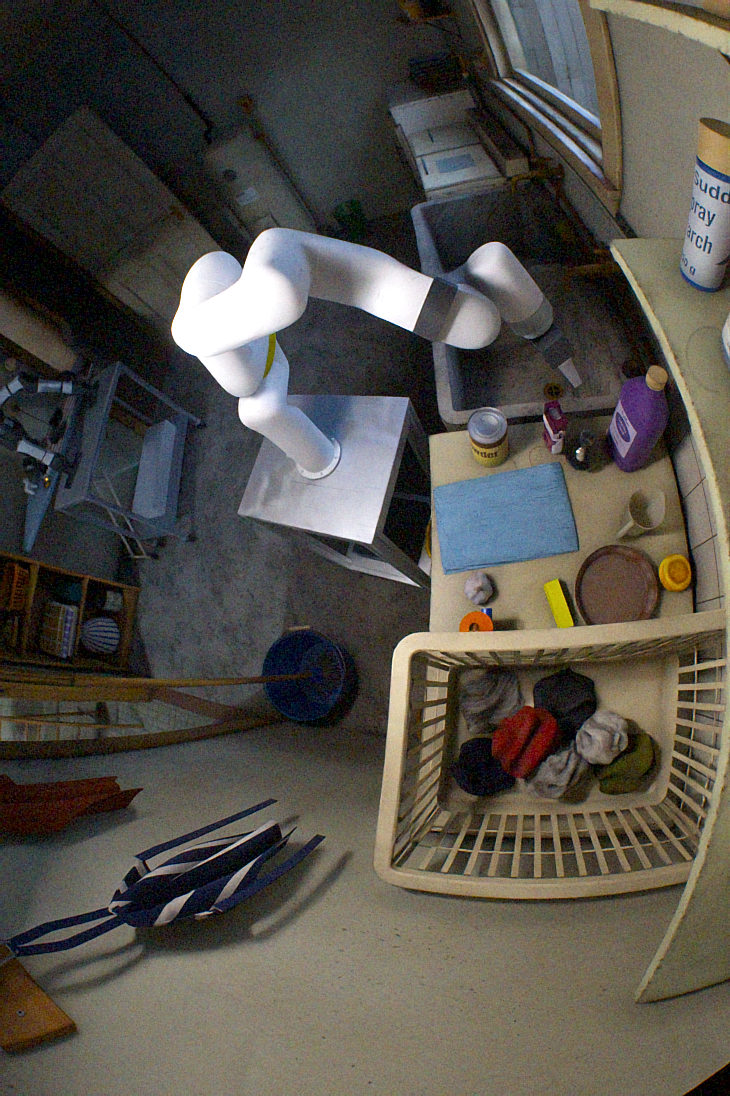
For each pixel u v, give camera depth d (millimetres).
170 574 2375
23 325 3557
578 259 842
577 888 269
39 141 1781
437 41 1168
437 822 594
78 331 3068
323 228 2767
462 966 217
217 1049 104
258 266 391
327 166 2231
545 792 472
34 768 635
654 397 455
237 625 2017
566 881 287
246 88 1640
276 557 2042
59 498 1824
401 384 2022
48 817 392
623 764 434
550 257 891
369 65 1426
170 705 2050
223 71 1505
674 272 273
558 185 802
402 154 2050
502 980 175
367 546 912
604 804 436
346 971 233
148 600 2400
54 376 2231
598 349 755
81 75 1344
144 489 2266
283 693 1607
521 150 1062
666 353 277
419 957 248
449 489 820
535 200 978
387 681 1563
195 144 2059
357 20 1119
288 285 393
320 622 1805
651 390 454
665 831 289
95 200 1937
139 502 2250
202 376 2912
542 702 559
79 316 2888
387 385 2063
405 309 432
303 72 1519
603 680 545
